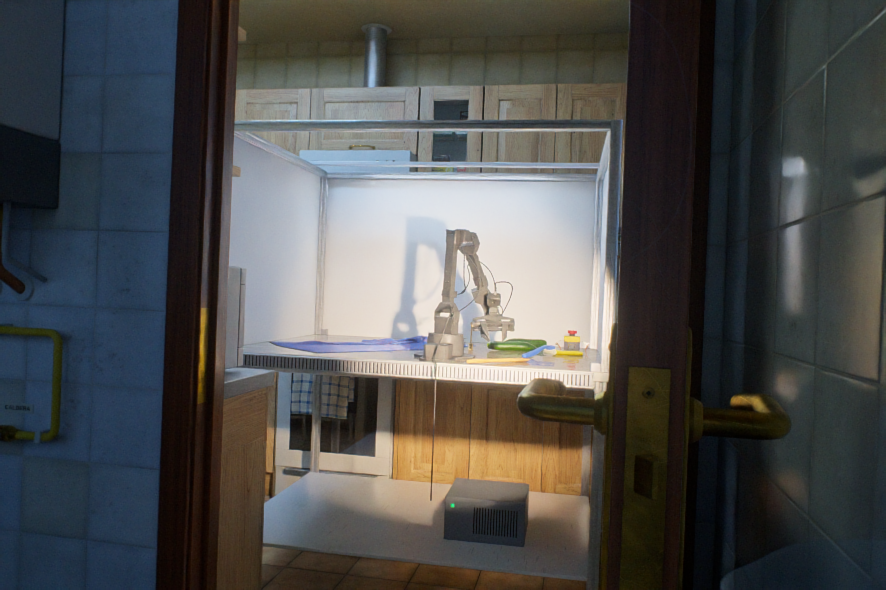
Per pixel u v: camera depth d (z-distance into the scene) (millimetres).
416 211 3249
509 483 2661
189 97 1293
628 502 357
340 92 3737
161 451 1299
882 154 547
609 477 400
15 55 1239
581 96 3495
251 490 1750
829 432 639
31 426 1367
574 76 3831
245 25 3900
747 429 391
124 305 1330
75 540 1347
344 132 3732
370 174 3265
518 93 3556
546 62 3860
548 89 3527
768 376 847
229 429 1626
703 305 1118
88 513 1342
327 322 3321
